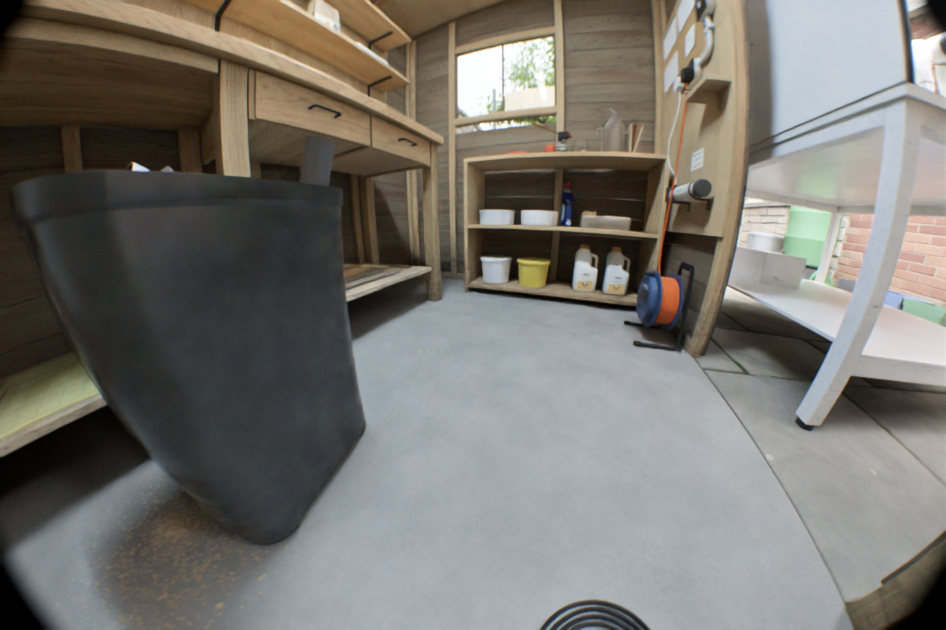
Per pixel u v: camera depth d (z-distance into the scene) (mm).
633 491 329
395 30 1002
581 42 1040
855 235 1049
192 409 153
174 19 174
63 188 56
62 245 64
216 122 341
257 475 213
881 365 222
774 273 832
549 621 174
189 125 474
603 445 434
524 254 1605
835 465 234
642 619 158
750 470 303
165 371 133
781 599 113
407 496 345
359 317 1106
